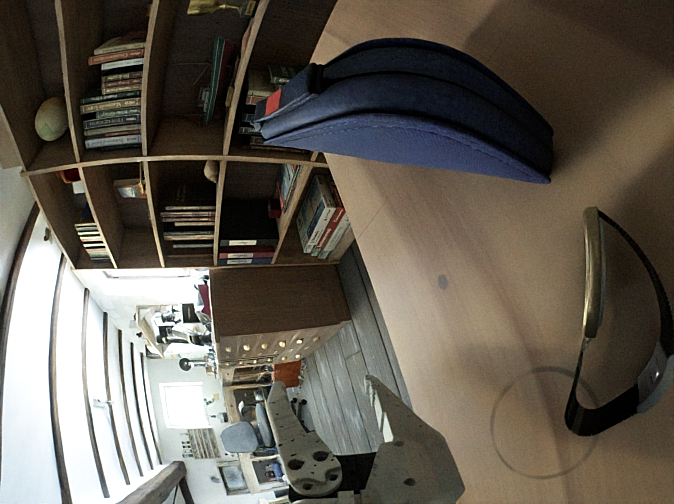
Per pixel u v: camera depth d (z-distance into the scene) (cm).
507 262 10.8
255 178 145.9
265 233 149.0
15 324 63.4
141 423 251.5
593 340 6.5
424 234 15.7
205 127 99.7
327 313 173.3
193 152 89.6
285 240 183.1
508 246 10.7
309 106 6.8
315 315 169.5
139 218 139.4
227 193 148.8
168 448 316.7
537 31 6.6
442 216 14.4
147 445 238.0
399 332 17.9
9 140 38.3
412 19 14.0
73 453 79.1
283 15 73.7
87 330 169.2
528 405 8.9
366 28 19.2
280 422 11.8
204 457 330.7
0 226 54.8
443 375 14.1
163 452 307.7
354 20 20.8
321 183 150.8
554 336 8.3
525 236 9.9
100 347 193.7
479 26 9.5
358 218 22.3
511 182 10.3
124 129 70.7
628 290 5.2
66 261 135.4
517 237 10.3
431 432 10.1
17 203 68.3
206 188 122.8
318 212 150.2
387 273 19.0
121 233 134.4
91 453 101.8
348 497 6.2
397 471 7.4
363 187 21.4
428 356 15.3
